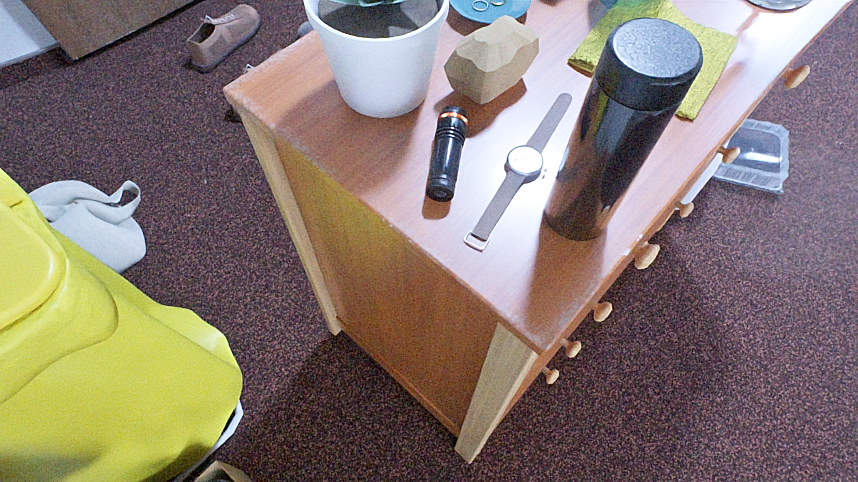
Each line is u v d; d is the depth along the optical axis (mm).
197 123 1623
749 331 1351
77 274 631
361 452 1184
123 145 1574
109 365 747
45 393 713
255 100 613
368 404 1234
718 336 1342
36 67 1670
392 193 557
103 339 674
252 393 1239
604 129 403
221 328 1313
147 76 1708
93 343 671
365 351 1294
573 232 522
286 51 653
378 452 1185
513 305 499
